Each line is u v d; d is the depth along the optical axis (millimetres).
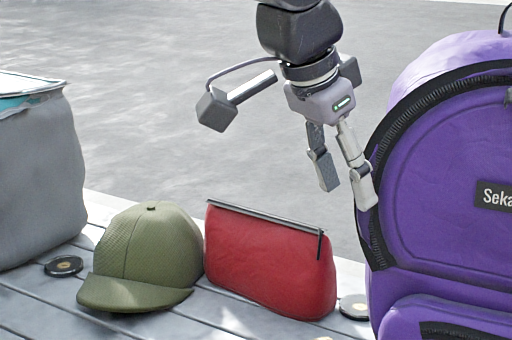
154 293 866
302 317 840
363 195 573
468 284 630
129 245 883
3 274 958
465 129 580
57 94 982
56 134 984
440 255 632
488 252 609
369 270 693
